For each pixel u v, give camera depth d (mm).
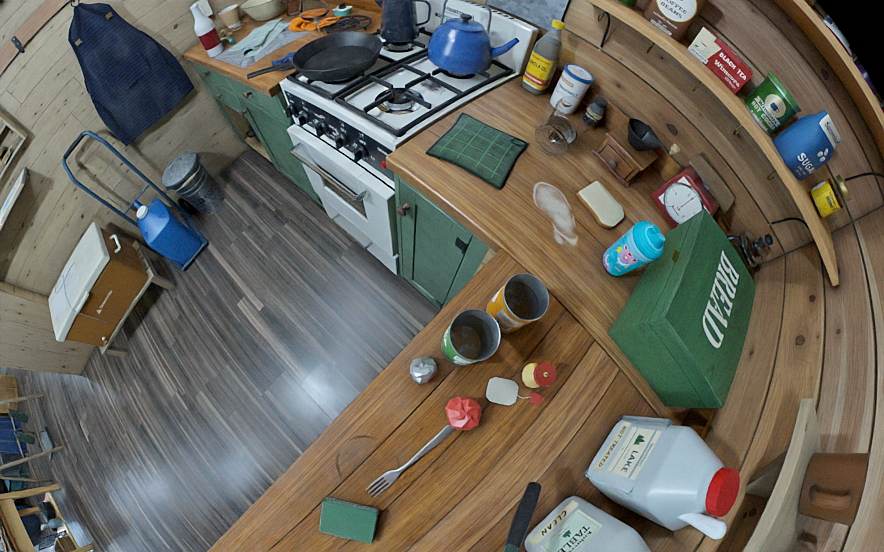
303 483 495
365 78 626
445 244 812
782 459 159
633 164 534
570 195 588
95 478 1274
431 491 495
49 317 935
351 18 696
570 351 534
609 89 534
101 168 847
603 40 404
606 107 579
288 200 1563
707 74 207
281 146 1108
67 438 1306
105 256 919
